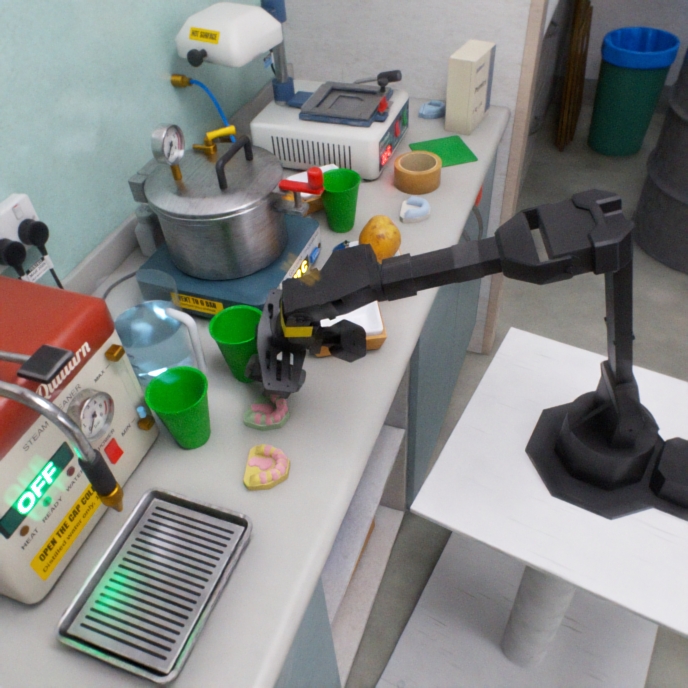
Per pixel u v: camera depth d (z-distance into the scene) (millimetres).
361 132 1326
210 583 744
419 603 1616
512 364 1103
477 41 1465
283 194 982
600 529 879
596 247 629
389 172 1410
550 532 880
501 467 958
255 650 709
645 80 2806
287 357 831
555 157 3131
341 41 1635
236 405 961
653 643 1517
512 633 1422
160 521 805
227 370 1014
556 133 3299
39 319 710
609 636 1534
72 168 1076
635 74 2793
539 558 855
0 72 907
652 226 2504
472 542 1723
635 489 909
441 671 1500
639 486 912
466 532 887
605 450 871
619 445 870
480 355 2225
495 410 1035
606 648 1515
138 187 1031
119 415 809
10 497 661
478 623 1573
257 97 1583
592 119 3093
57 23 982
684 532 869
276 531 810
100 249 1163
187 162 1035
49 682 698
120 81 1138
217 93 1438
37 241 974
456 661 1514
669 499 889
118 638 705
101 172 1143
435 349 1421
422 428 1498
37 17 945
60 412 537
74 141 1067
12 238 960
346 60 1665
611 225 639
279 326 794
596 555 853
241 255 1023
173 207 962
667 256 2489
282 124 1371
